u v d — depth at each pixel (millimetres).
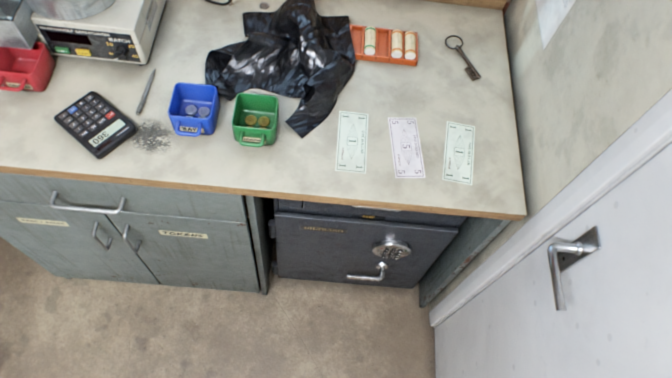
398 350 1793
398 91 1175
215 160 1048
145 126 1068
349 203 1060
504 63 1246
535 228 1059
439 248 1480
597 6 896
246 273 1554
